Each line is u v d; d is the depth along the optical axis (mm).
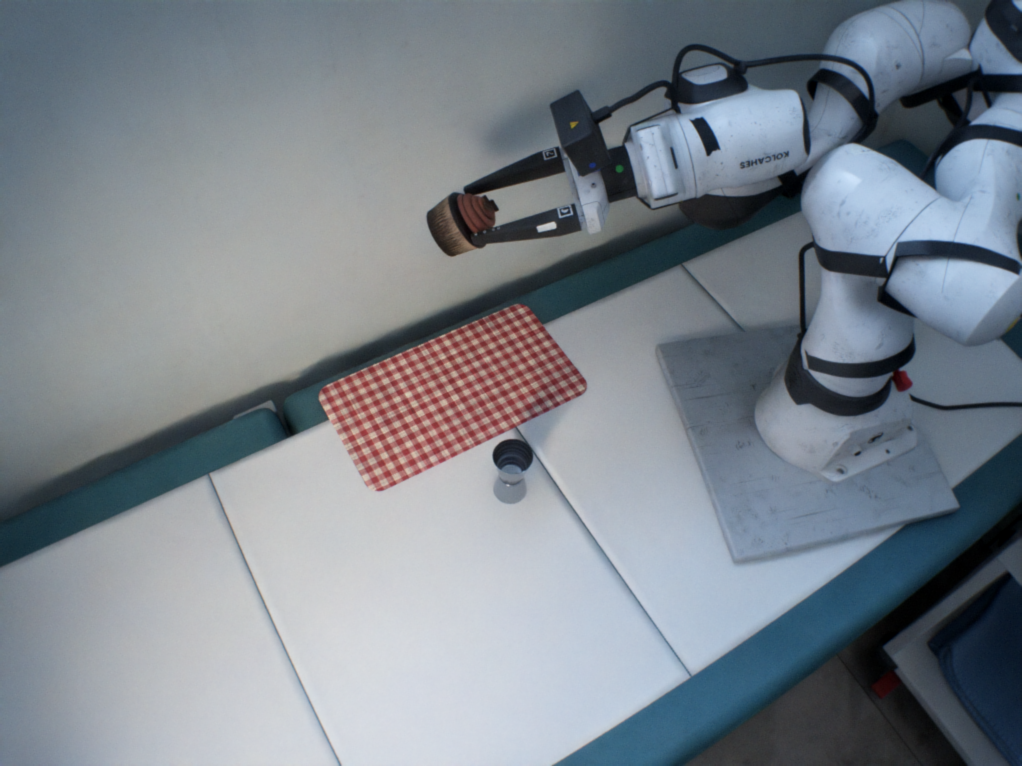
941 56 855
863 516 953
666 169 717
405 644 860
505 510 962
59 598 865
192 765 768
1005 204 719
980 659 1362
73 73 664
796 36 1175
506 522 953
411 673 841
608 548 937
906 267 725
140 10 657
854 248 766
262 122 815
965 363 1125
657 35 1024
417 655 853
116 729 783
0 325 806
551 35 933
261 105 799
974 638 1357
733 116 751
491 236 795
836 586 915
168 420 1064
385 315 1152
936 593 1638
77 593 871
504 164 1055
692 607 896
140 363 962
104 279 845
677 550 938
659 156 715
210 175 827
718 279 1202
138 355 951
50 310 832
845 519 950
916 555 940
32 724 777
